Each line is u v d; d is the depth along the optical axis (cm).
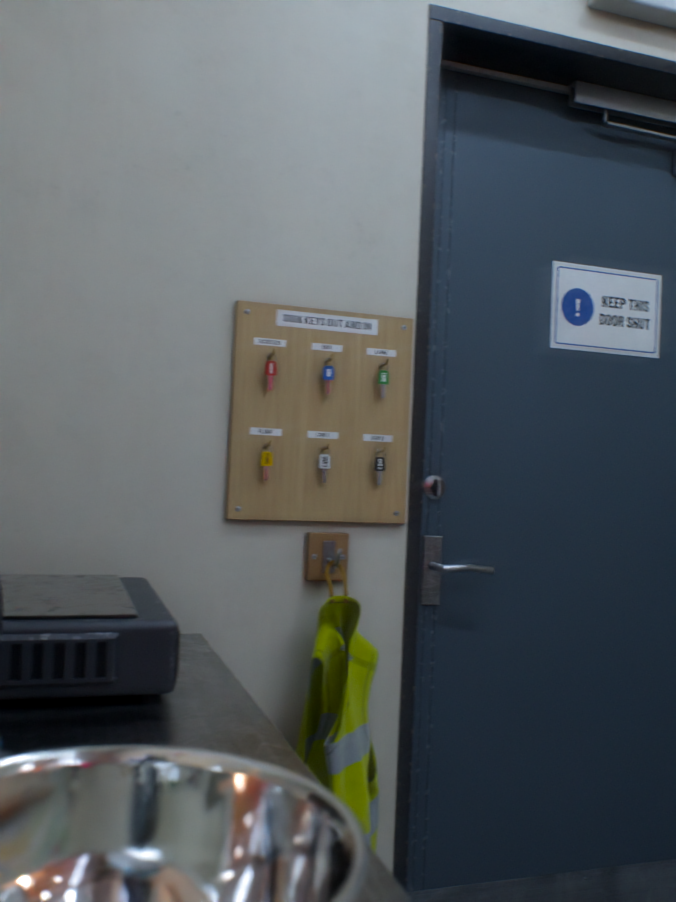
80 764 50.6
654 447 198.8
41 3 142.2
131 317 146.5
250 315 151.6
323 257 157.5
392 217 162.0
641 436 197.6
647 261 198.5
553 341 190.1
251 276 153.2
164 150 148.4
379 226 161.1
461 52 177.1
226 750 86.8
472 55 178.1
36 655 96.9
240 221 152.6
